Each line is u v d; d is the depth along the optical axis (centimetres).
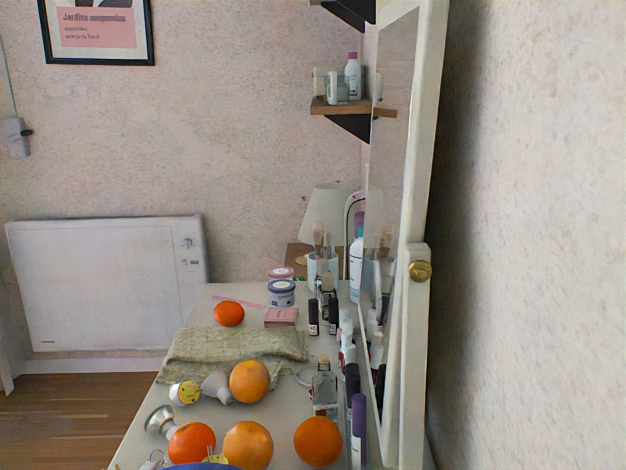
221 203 209.4
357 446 65.6
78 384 224.9
